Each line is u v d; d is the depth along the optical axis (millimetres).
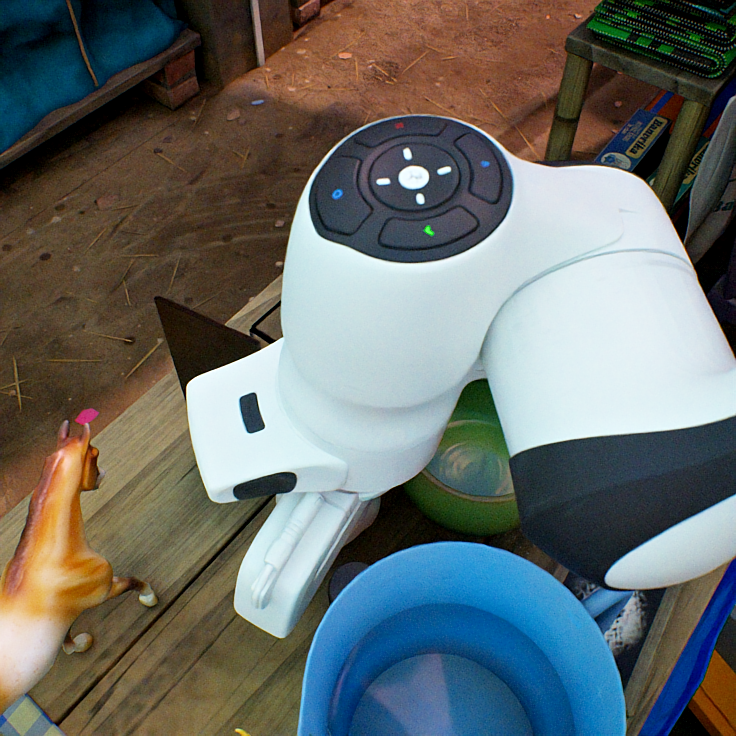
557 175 312
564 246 303
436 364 305
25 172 2028
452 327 289
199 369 510
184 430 619
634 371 283
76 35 1841
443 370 312
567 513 282
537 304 312
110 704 499
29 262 1834
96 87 1939
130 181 2002
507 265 289
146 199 1958
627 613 522
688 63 970
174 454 606
